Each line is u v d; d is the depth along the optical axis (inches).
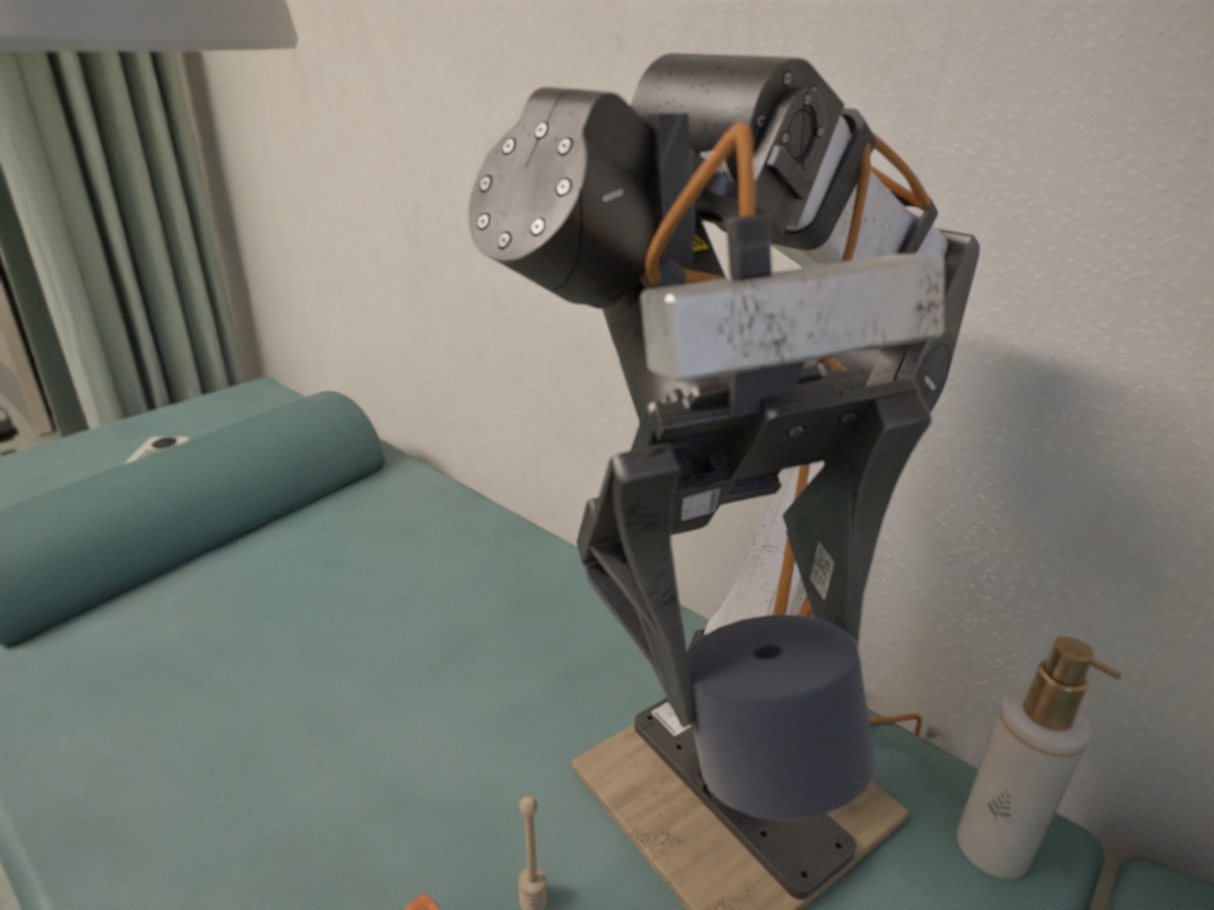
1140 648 23.74
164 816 24.80
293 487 40.02
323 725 28.11
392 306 45.56
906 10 22.10
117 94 47.31
